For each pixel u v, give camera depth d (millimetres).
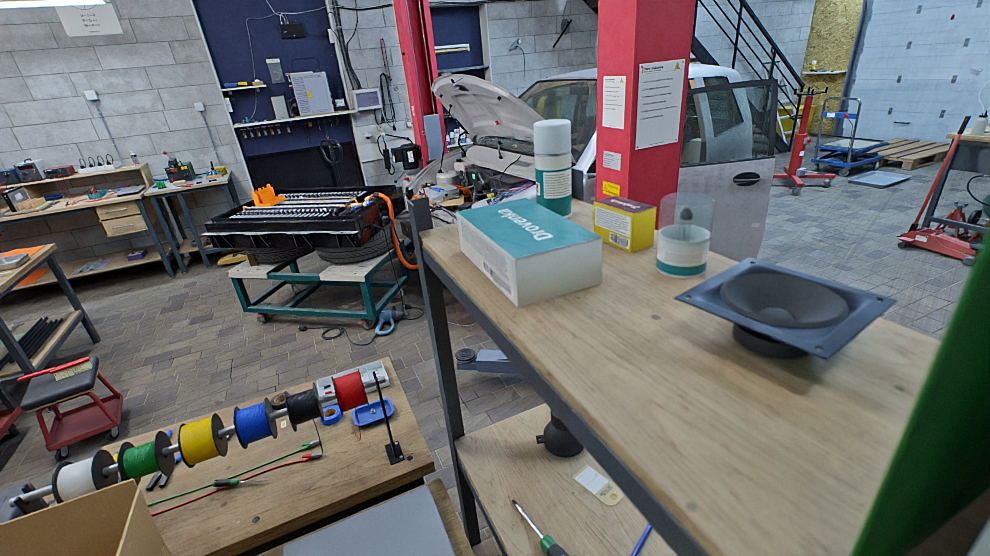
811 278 457
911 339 431
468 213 688
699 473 319
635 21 1529
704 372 414
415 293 3787
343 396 974
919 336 434
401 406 1283
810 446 331
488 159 3593
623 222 660
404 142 5590
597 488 909
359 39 4996
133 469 851
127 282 4557
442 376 935
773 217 4628
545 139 753
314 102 4980
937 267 3426
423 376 2773
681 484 312
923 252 3663
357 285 3722
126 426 2594
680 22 1602
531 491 917
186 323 3659
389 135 5411
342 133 5370
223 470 1128
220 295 4086
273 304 3831
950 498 254
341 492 1039
